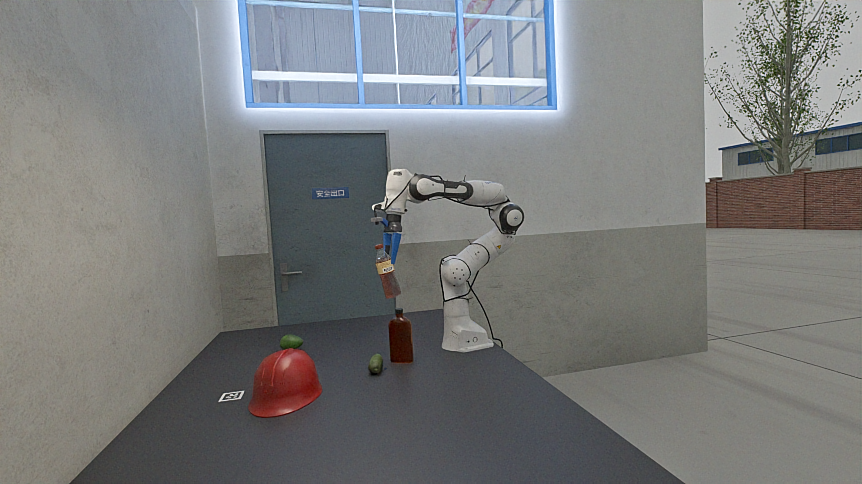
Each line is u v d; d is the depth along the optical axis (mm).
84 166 1332
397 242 1652
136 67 1778
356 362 1707
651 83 3663
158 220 1900
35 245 1081
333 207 3069
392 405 1298
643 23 3616
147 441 1158
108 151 1491
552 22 3451
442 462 985
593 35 3506
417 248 3230
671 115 3728
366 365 1666
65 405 1156
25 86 1085
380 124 3119
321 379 1544
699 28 3756
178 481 967
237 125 2886
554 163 3475
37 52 1142
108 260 1439
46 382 1086
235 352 1932
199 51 2797
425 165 3215
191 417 1291
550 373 3558
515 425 1137
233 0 2843
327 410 1288
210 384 1554
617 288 3678
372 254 3153
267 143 2941
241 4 2889
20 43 1077
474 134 3297
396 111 3142
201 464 1031
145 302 1706
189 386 1546
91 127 1389
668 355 3842
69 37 1298
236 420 1255
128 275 1576
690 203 3821
